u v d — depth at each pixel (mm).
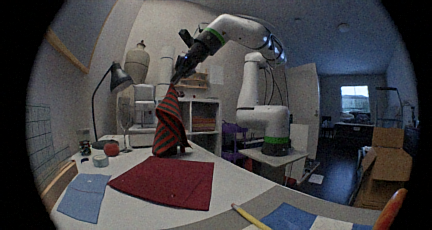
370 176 362
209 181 268
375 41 836
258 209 159
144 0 1034
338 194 898
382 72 1651
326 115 4608
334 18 1143
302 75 2432
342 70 3210
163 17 1270
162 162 333
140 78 985
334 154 2284
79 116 328
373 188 296
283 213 139
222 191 235
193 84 1612
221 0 1459
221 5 1590
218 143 1495
